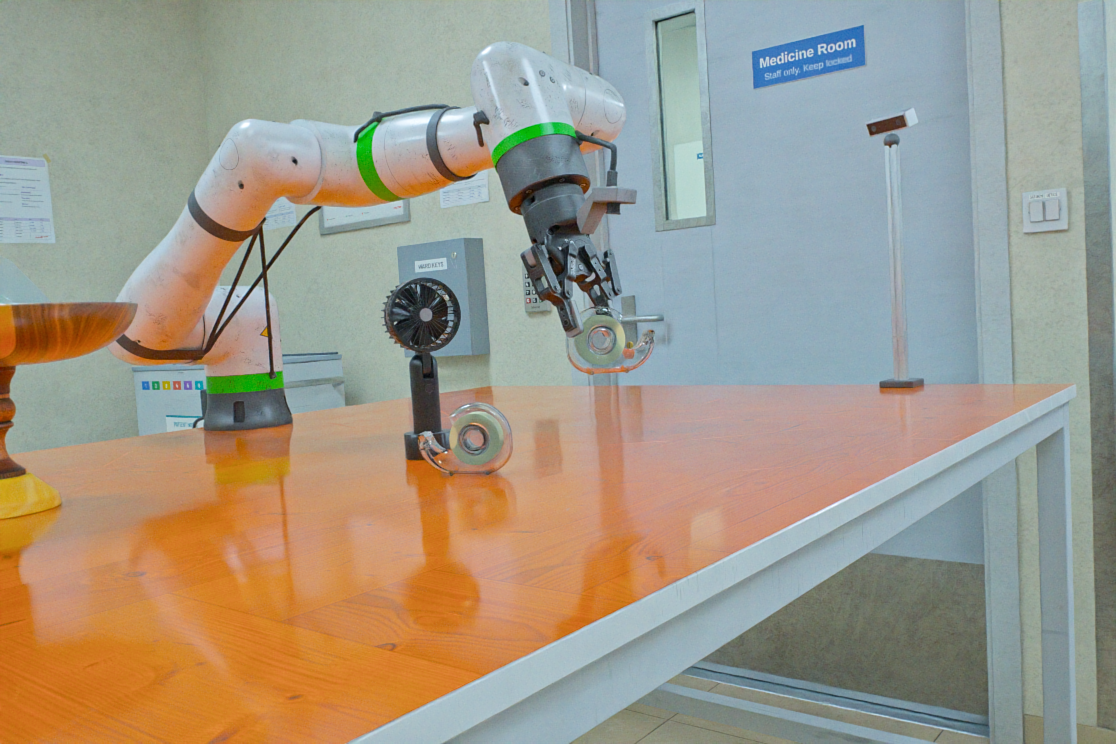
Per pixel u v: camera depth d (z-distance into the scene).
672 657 0.584
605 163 2.774
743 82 2.485
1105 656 1.980
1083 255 1.943
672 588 0.566
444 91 2.998
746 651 2.627
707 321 2.614
